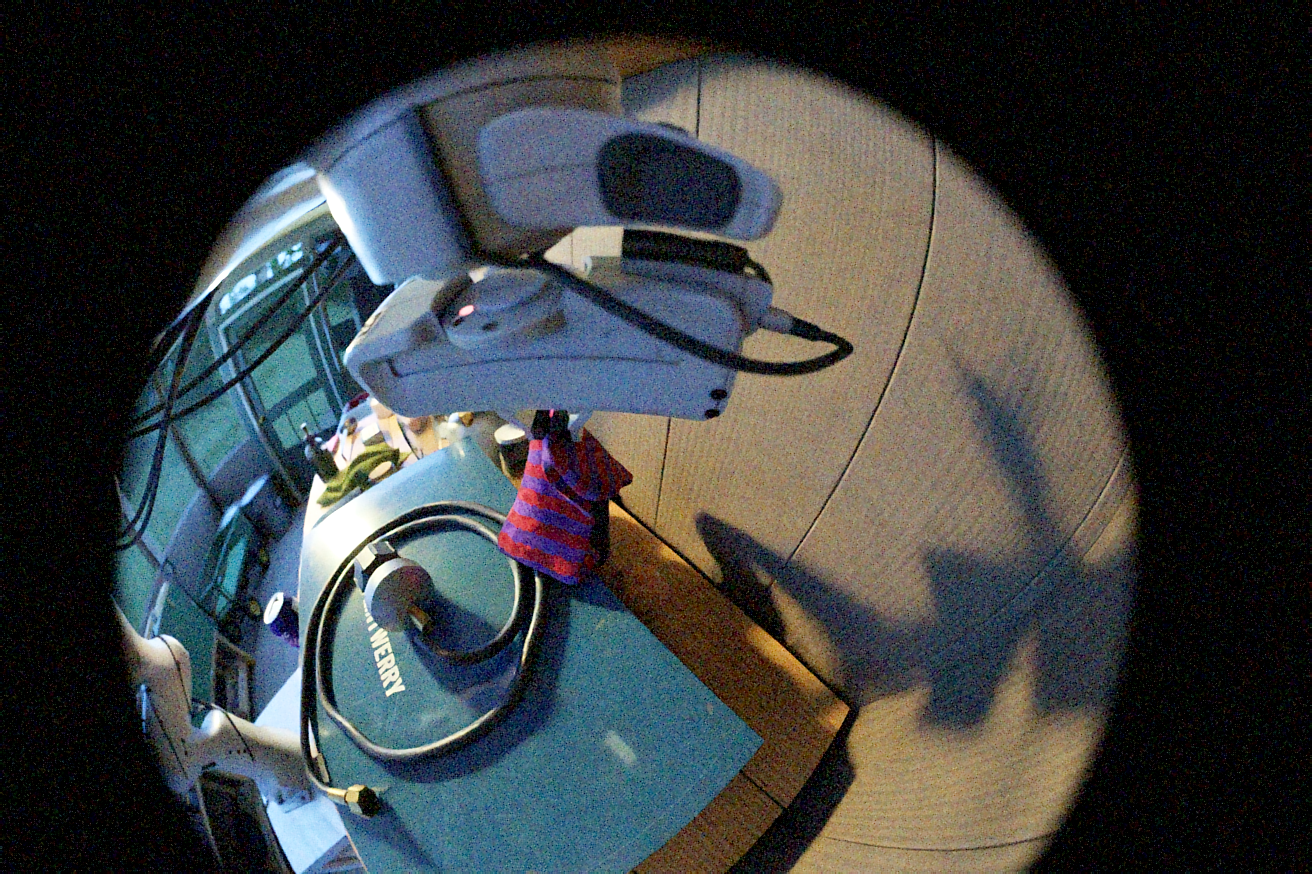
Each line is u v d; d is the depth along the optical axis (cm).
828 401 17.2
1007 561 9.0
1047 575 5.4
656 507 42.4
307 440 41.6
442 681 18.8
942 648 15.9
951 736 10.0
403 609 18.0
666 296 7.5
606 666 20.7
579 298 7.7
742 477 28.0
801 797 22.5
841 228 7.7
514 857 11.4
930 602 16.3
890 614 20.3
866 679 25.2
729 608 35.5
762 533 29.5
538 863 11.3
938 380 9.5
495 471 34.8
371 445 60.3
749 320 8.8
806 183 6.3
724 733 17.6
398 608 17.8
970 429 9.0
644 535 42.6
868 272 8.8
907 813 8.5
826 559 24.4
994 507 9.2
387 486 33.5
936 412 10.7
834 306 12.3
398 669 18.8
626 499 47.6
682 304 7.7
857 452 17.4
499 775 15.1
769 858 16.4
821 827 15.3
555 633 22.1
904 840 6.6
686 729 17.9
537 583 23.7
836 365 15.0
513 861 11.1
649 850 12.4
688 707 18.9
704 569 41.0
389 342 7.3
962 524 12.0
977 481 9.9
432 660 19.7
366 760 13.4
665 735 17.6
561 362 10.9
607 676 20.2
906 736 15.4
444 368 10.7
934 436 11.6
